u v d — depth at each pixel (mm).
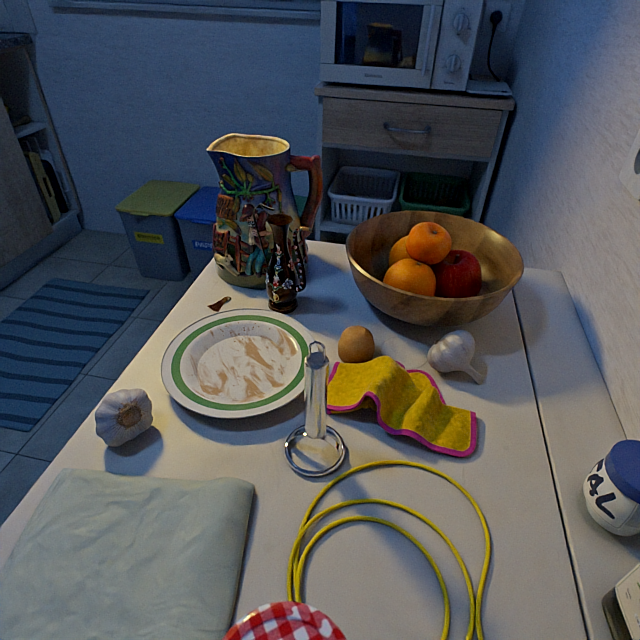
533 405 527
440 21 1228
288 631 255
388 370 511
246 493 416
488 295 544
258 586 367
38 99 1962
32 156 1971
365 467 453
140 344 1697
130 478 435
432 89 1369
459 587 370
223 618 342
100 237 2339
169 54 1768
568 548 402
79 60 1858
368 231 701
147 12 1692
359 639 340
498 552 393
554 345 612
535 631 346
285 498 428
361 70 1316
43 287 1964
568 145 827
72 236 2326
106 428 445
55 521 400
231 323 607
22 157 1889
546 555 392
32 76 1903
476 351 599
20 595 353
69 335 1723
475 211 1523
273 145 668
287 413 509
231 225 654
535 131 1073
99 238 2330
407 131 1339
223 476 445
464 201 1641
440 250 602
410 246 618
